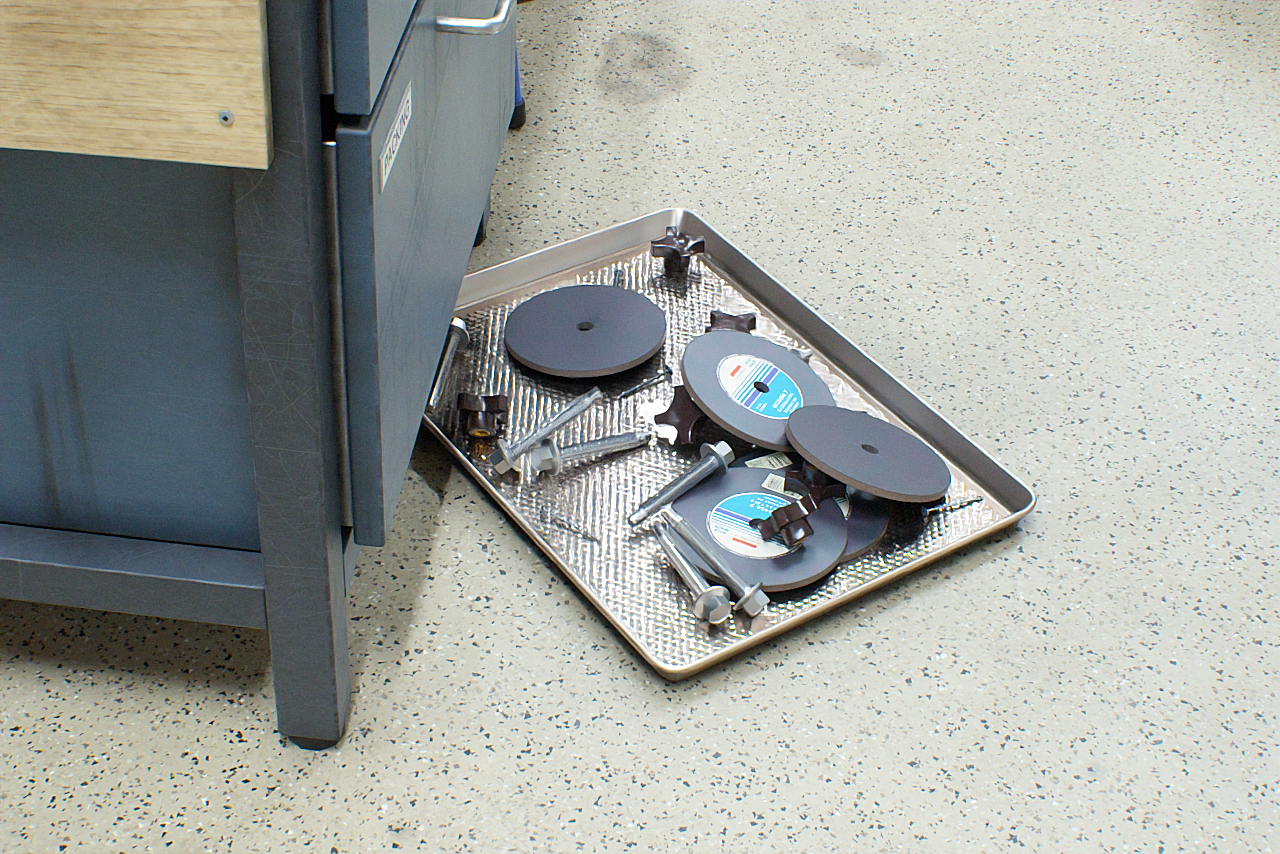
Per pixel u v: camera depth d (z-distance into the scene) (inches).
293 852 51.14
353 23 42.83
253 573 50.95
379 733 54.35
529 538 60.43
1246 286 72.25
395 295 49.44
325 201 46.08
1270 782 54.53
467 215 59.70
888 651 57.67
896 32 84.81
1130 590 60.04
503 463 61.99
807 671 56.93
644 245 72.02
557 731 54.77
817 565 59.43
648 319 67.71
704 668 56.53
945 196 75.53
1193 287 72.01
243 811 52.04
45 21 40.84
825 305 69.96
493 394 65.36
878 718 55.71
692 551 59.59
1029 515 62.34
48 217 46.10
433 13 50.50
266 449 47.70
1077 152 78.43
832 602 57.79
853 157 77.21
